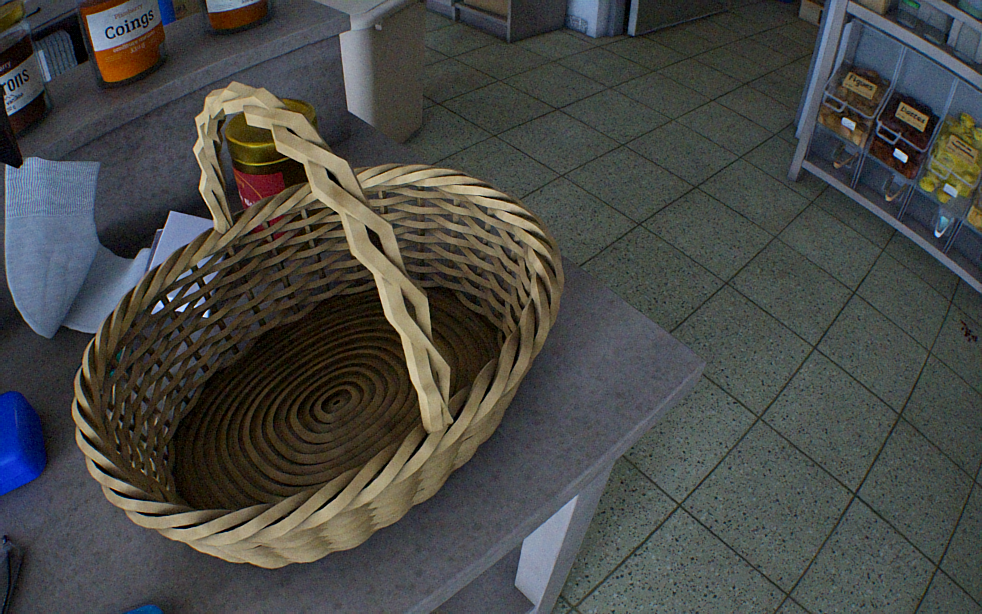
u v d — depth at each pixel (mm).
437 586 326
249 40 501
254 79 515
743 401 1316
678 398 434
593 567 1070
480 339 443
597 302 474
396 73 1774
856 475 1166
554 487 370
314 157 228
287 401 406
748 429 1265
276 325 447
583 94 2252
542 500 364
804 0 3116
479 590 816
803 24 3135
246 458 376
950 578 955
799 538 1079
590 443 391
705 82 2391
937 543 1021
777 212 1789
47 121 428
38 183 365
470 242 443
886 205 1688
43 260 393
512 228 400
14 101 387
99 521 339
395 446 281
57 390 408
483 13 2592
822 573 1020
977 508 1060
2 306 443
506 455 385
